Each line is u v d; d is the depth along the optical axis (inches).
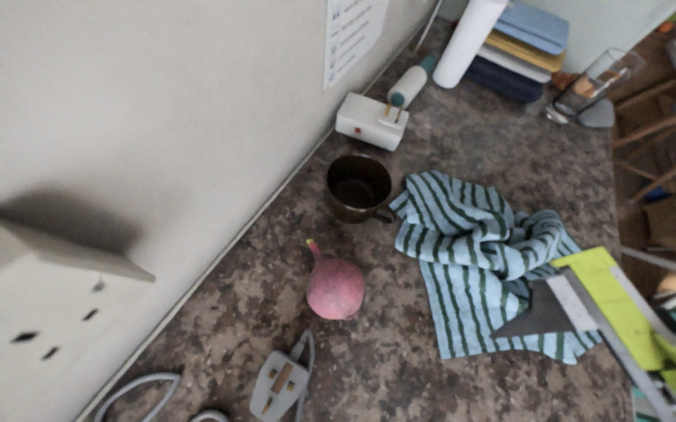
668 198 64.57
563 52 20.63
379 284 12.44
